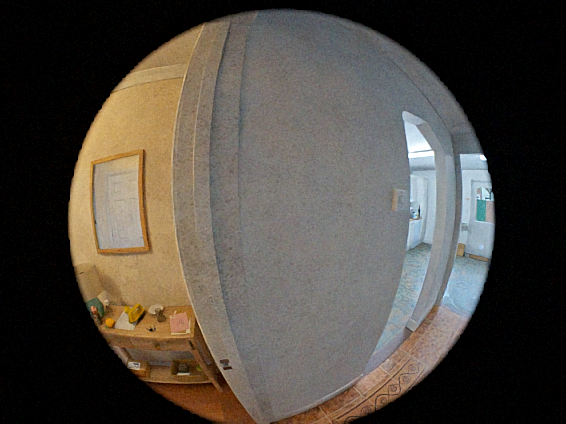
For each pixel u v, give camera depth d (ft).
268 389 1.388
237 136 0.913
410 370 2.236
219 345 1.030
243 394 1.207
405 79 1.795
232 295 1.031
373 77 1.389
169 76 1.950
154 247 2.489
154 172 2.331
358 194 1.404
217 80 0.783
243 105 0.923
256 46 0.842
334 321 1.547
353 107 1.285
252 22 0.711
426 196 12.130
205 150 0.820
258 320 1.179
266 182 1.066
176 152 0.785
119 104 1.639
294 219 1.180
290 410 1.775
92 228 1.810
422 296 3.702
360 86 1.304
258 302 1.157
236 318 1.062
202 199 0.855
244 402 1.239
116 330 1.432
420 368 2.117
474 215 7.602
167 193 2.494
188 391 2.128
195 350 2.068
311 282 1.321
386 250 1.731
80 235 1.639
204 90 0.738
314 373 1.659
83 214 1.661
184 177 0.829
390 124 1.553
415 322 3.713
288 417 1.777
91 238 1.806
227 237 0.976
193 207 0.874
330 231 1.322
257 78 0.916
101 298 1.905
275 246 1.150
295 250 1.217
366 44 1.319
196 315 0.960
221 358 1.049
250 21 0.689
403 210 1.688
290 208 1.157
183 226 0.863
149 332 1.754
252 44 0.825
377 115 1.439
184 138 0.788
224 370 1.073
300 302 1.310
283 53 0.940
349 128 1.286
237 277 1.031
